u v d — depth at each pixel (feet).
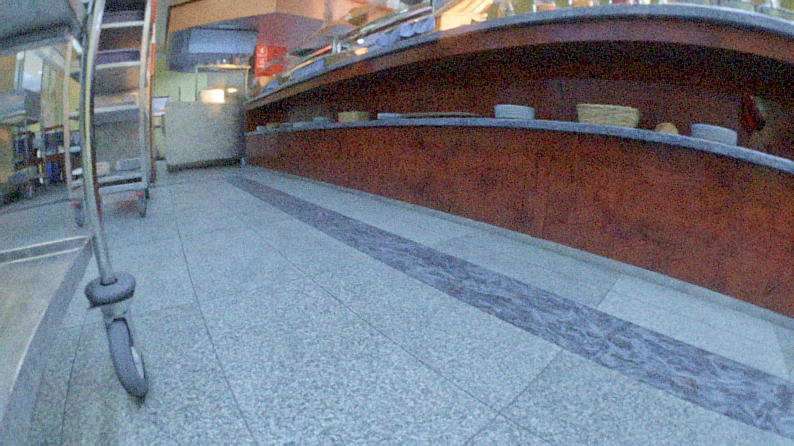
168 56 13.514
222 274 2.731
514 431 1.169
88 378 1.187
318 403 1.374
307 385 1.491
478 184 4.238
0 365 0.331
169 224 4.290
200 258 3.069
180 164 13.969
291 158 9.167
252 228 4.193
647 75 2.808
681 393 1.104
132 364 1.091
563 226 3.333
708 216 1.956
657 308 2.032
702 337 1.511
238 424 1.182
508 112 3.778
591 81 3.466
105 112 3.959
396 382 1.541
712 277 1.943
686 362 1.327
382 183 5.917
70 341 1.424
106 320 1.164
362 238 3.885
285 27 15.613
